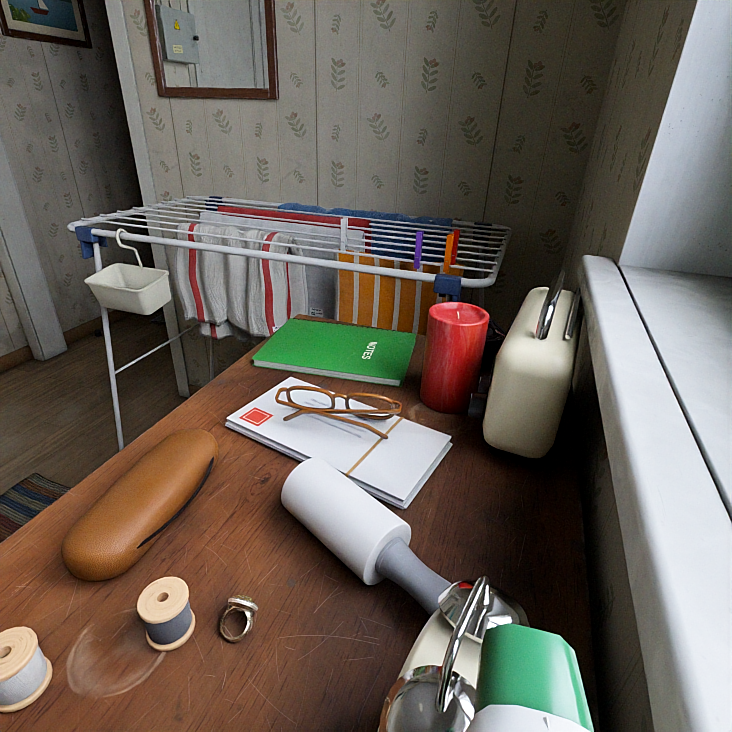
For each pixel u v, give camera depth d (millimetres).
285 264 1122
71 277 2503
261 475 447
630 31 868
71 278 2504
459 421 535
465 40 1168
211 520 396
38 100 2171
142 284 1194
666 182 506
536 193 1265
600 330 385
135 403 2061
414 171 1349
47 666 285
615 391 298
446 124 1266
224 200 1484
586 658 304
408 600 336
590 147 1176
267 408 524
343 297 1091
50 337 2380
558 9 1080
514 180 1269
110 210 2654
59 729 261
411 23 1191
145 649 301
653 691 159
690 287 486
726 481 223
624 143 685
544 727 59
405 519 404
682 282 501
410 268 992
